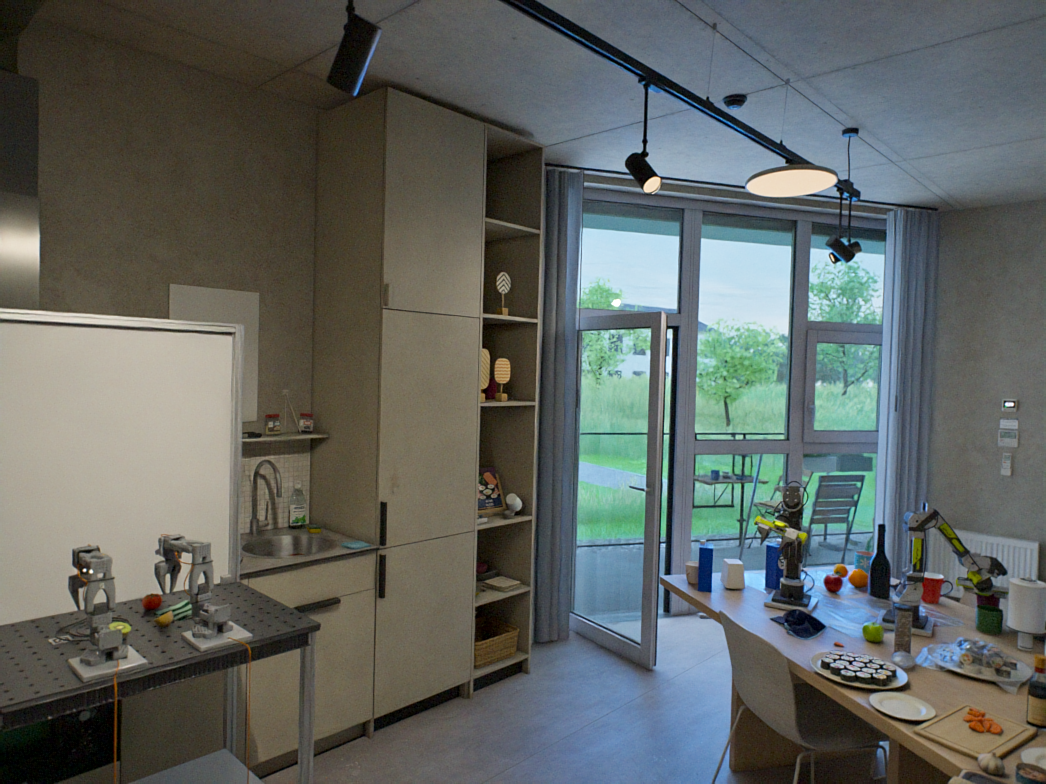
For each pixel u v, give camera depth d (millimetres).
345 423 3414
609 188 4790
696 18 2587
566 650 4387
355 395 3356
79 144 2846
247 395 3368
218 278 3268
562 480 4537
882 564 3103
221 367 2546
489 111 3575
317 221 3587
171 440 2433
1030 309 5032
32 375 2141
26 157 2524
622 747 3267
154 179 3053
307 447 3620
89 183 2877
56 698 1671
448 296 3489
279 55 2993
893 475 5210
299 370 3580
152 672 1824
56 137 2788
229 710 2570
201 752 2692
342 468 3432
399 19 2655
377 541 3242
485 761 3119
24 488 2137
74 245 2847
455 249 3510
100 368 2270
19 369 2117
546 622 4480
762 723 3107
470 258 3585
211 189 3230
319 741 3134
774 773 3087
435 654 3516
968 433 5292
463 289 3558
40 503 2168
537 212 3968
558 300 4457
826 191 4925
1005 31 2623
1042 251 4984
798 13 2533
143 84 3008
